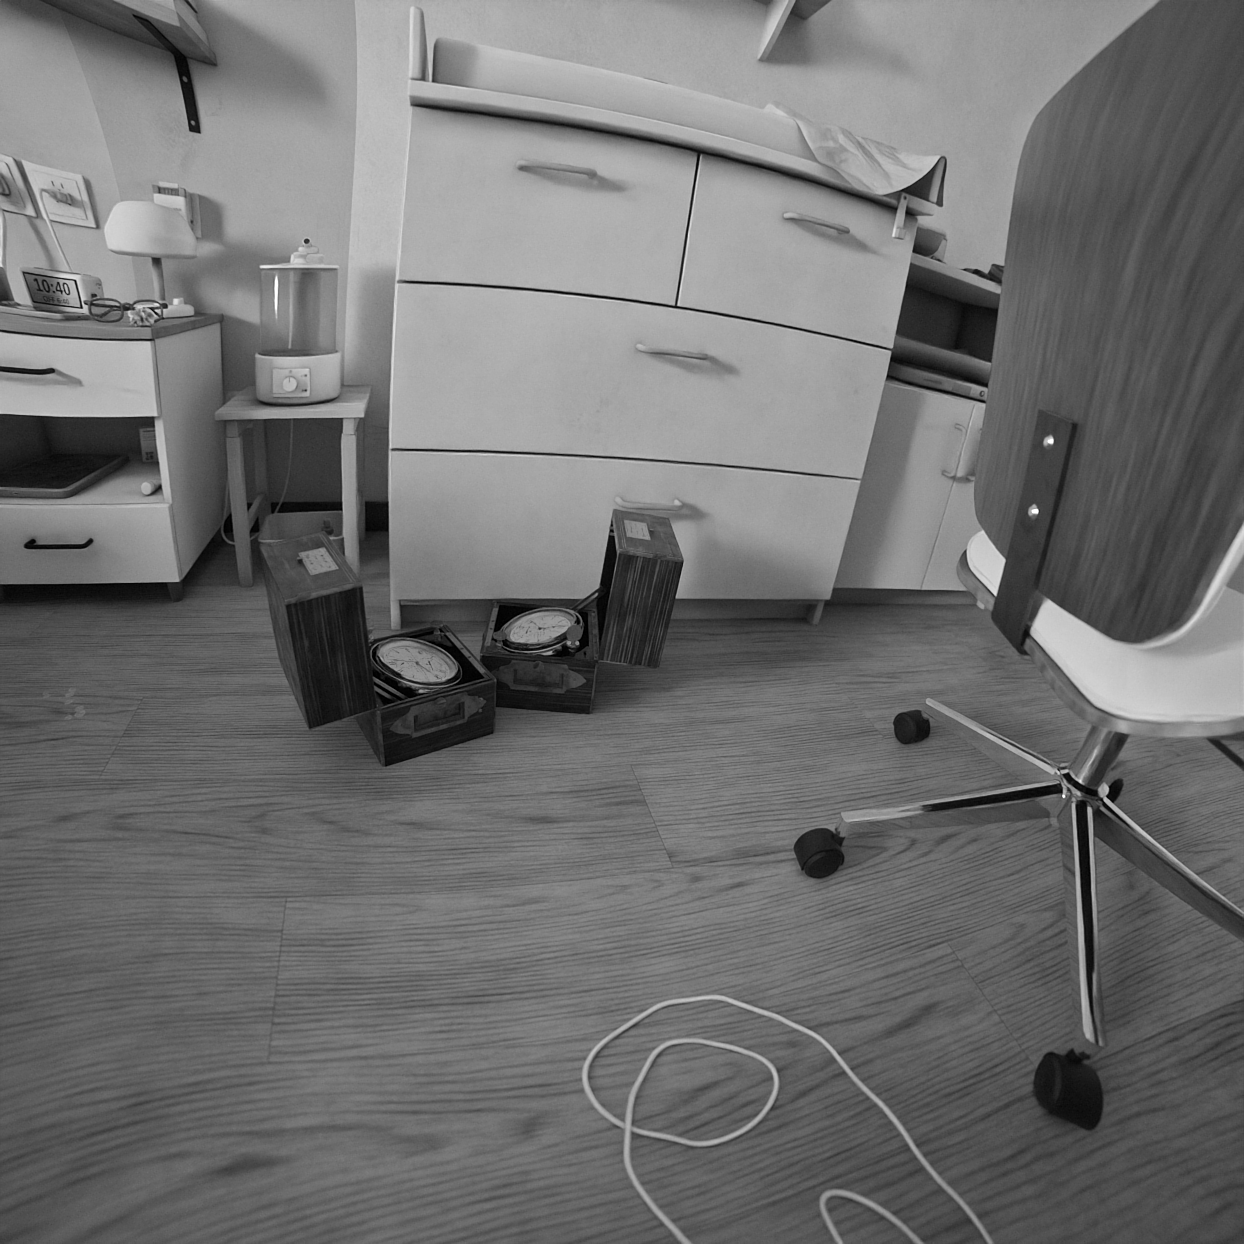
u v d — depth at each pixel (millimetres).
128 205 948
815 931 720
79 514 970
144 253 970
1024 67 1394
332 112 1098
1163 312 400
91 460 1141
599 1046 561
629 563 927
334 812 774
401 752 872
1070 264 500
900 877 807
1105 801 713
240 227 1151
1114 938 723
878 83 1332
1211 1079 573
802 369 1127
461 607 1228
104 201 1059
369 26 1045
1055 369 538
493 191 856
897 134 1405
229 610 1147
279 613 747
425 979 599
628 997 619
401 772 861
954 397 1341
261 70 1033
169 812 707
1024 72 1399
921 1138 500
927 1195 458
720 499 1211
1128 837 693
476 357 974
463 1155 452
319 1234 390
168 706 878
